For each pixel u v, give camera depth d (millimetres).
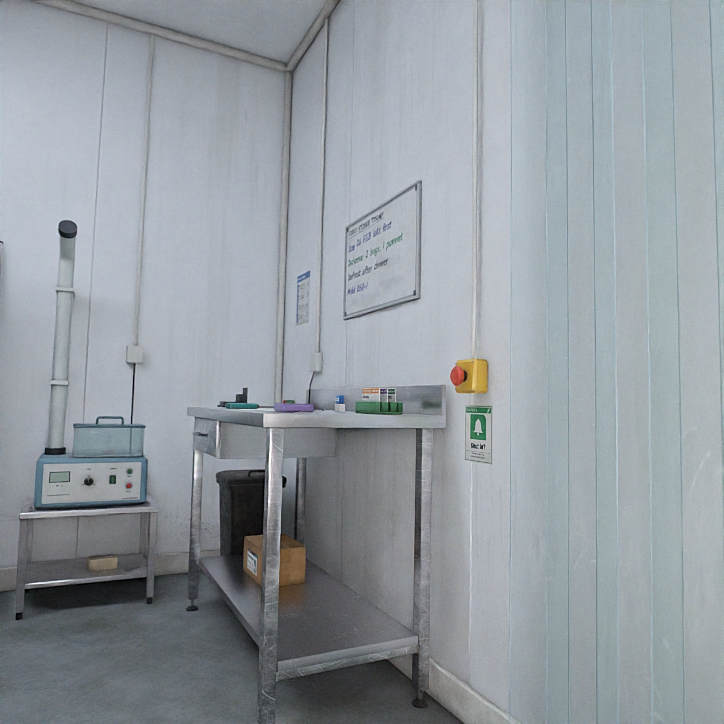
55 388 2696
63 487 2486
